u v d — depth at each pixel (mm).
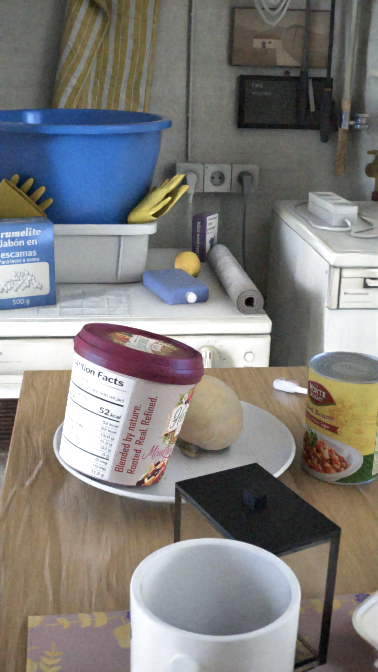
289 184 2303
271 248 2228
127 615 576
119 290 1780
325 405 750
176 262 1862
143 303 1700
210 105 2211
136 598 407
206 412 754
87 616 574
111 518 702
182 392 694
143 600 435
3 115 1968
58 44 2120
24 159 1715
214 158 2258
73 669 524
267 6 2144
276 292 2167
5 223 1603
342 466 759
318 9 2160
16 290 1629
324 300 1727
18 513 704
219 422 757
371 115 2267
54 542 665
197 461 779
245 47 2156
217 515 512
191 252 1872
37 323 1574
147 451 694
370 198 2342
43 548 657
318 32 2164
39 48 2118
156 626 390
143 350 692
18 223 1603
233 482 551
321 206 1966
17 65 2126
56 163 1706
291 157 2279
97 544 665
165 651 391
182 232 2315
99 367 678
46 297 1658
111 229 1759
